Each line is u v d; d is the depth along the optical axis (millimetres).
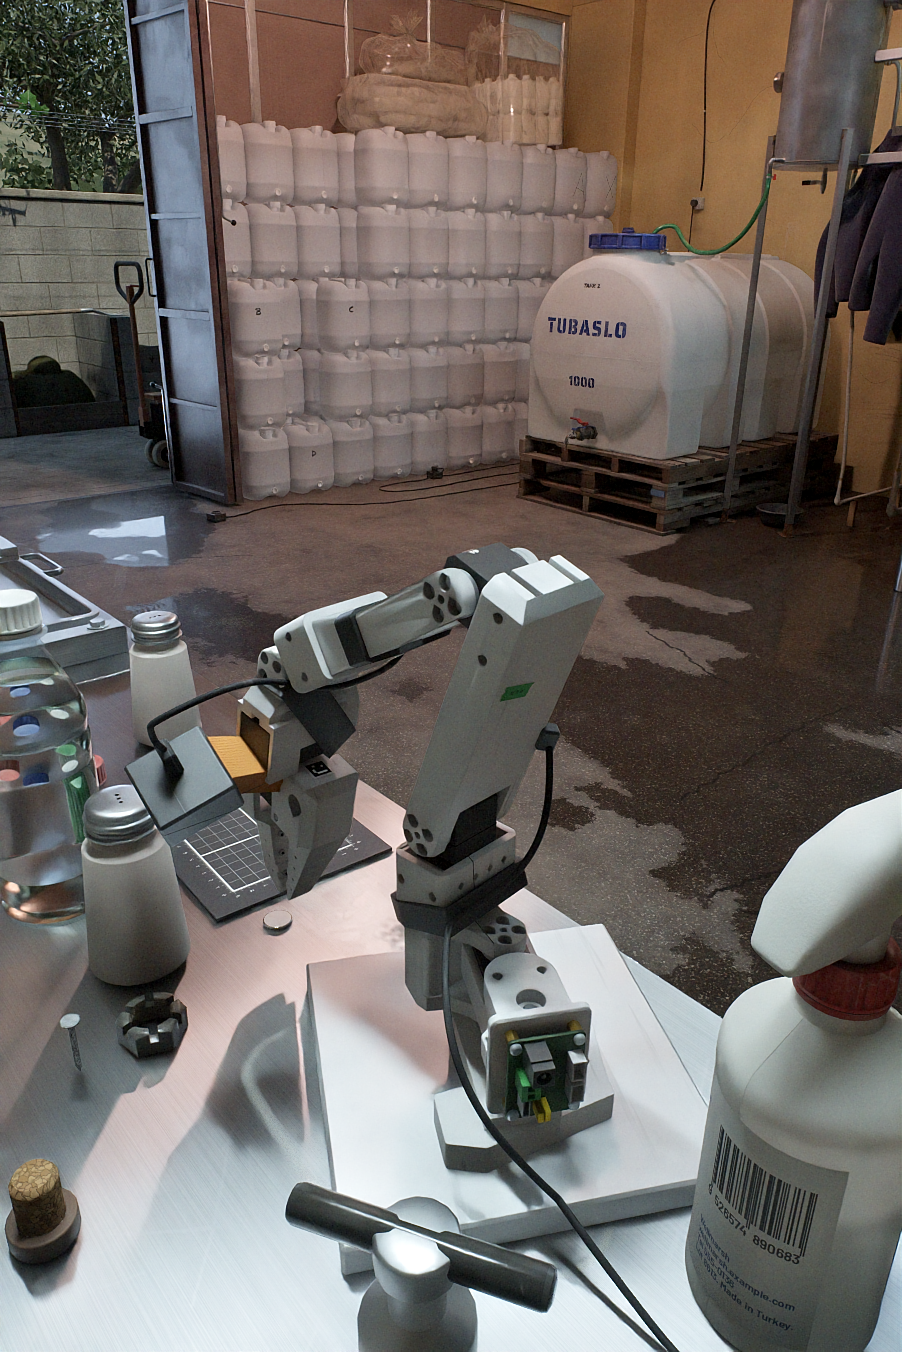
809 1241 335
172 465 5555
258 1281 394
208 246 4732
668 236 6375
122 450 6741
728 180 5959
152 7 4576
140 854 524
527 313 6216
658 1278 397
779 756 2700
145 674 788
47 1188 394
